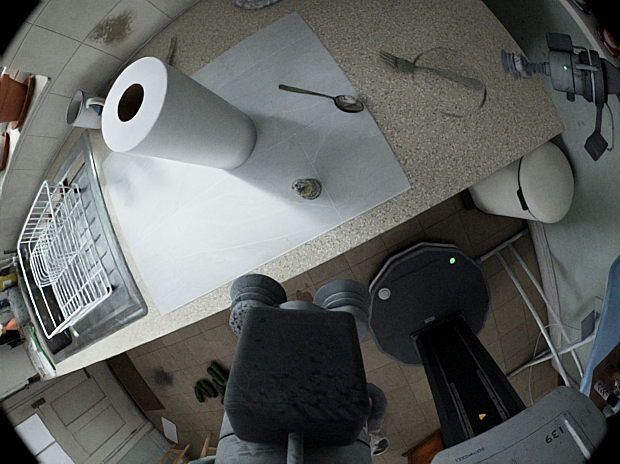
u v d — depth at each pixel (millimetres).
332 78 379
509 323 1210
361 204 396
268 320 71
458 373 682
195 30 407
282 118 400
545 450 165
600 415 136
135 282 492
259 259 433
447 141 363
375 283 1091
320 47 375
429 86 356
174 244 460
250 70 399
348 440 52
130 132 201
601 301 372
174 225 455
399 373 1354
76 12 212
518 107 328
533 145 332
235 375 53
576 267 786
